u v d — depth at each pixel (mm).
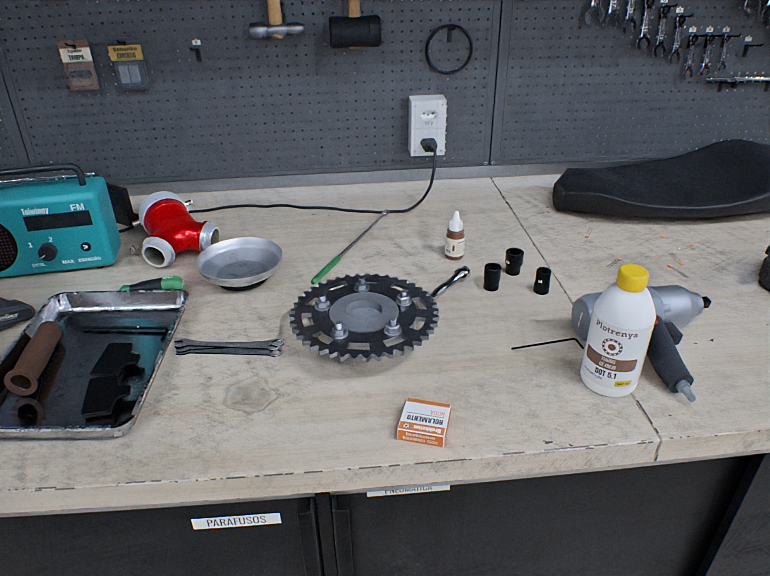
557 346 865
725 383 789
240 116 1285
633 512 861
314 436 724
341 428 735
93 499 673
